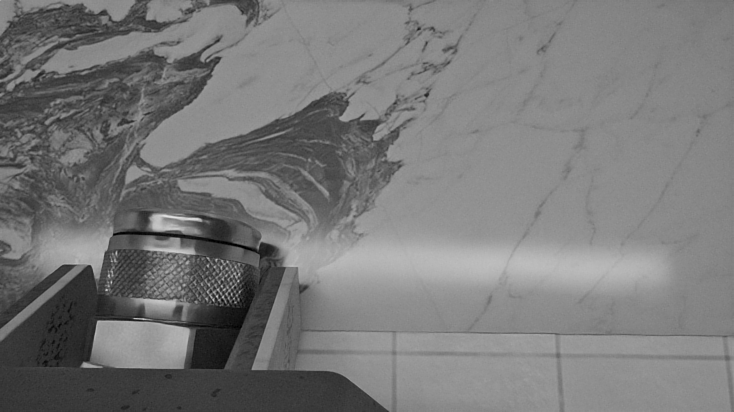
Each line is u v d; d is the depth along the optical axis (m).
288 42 0.192
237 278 0.145
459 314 0.170
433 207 0.178
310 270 0.175
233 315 0.143
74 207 0.183
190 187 0.183
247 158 0.184
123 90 0.191
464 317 0.170
